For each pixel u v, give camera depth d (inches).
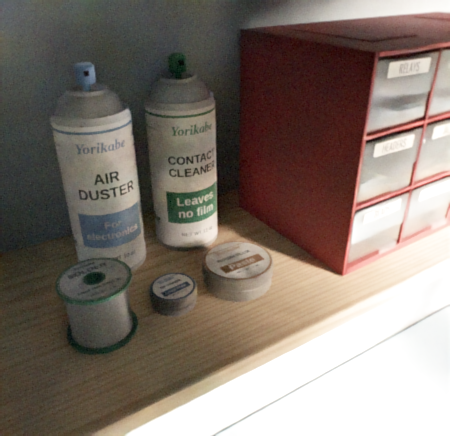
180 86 15.49
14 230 18.08
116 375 12.67
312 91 15.25
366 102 13.50
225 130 21.43
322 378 35.10
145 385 12.36
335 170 15.37
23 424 11.33
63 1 15.65
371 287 16.04
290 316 14.75
